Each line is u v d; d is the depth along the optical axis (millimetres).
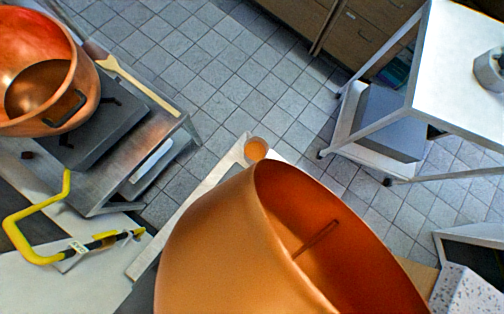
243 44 1442
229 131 1279
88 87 521
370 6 1019
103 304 489
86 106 535
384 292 327
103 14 1366
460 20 708
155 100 773
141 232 871
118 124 674
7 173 663
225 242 198
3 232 470
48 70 608
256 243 179
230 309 166
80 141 647
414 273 439
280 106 1361
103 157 715
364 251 386
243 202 217
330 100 1418
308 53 1486
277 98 1372
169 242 259
